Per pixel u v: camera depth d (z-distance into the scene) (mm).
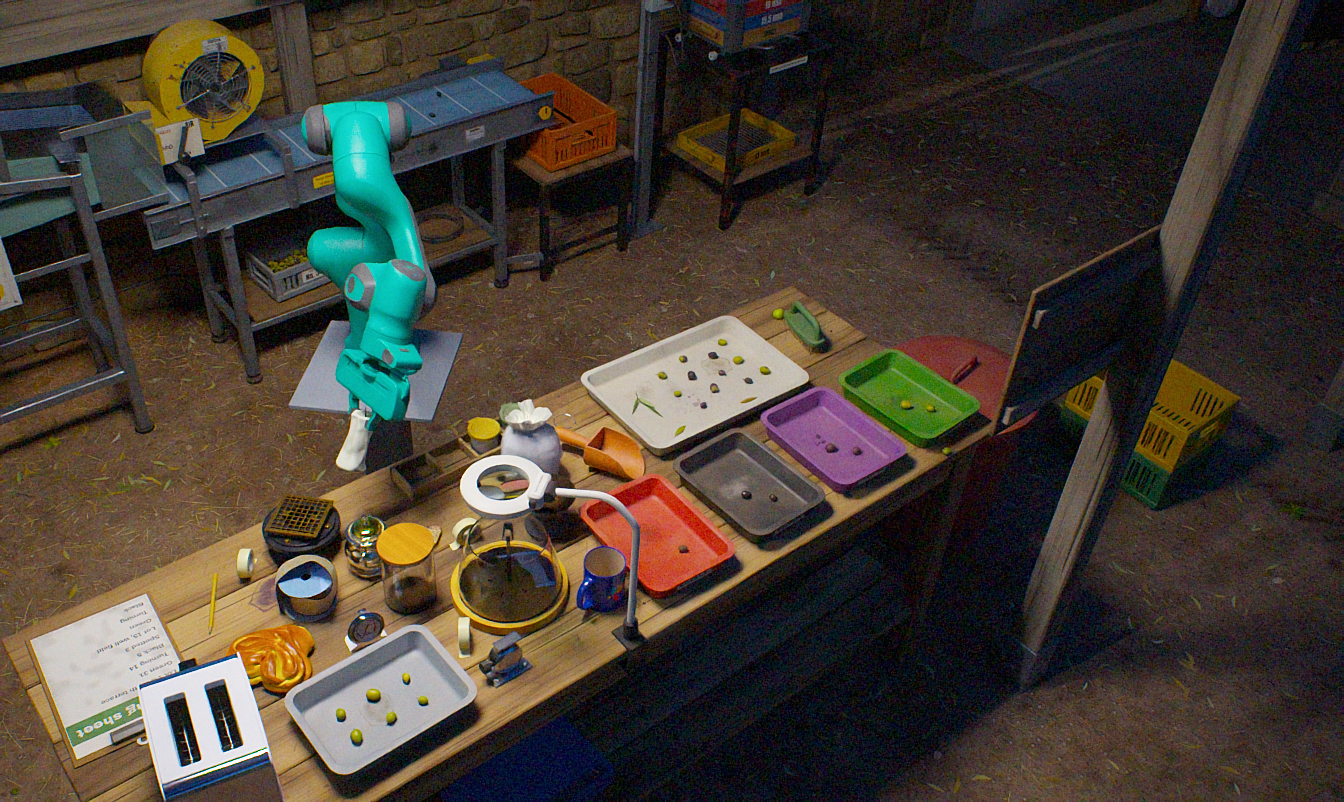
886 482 2673
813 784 3070
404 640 2235
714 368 2947
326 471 3851
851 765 3119
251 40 4118
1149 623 3530
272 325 4416
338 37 4305
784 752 3138
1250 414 4293
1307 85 6436
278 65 4160
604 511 2537
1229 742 3227
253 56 3629
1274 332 4686
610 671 2373
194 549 3572
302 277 4132
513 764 2718
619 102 5350
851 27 6041
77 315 3987
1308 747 3227
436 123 4136
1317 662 3450
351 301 2316
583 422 2778
